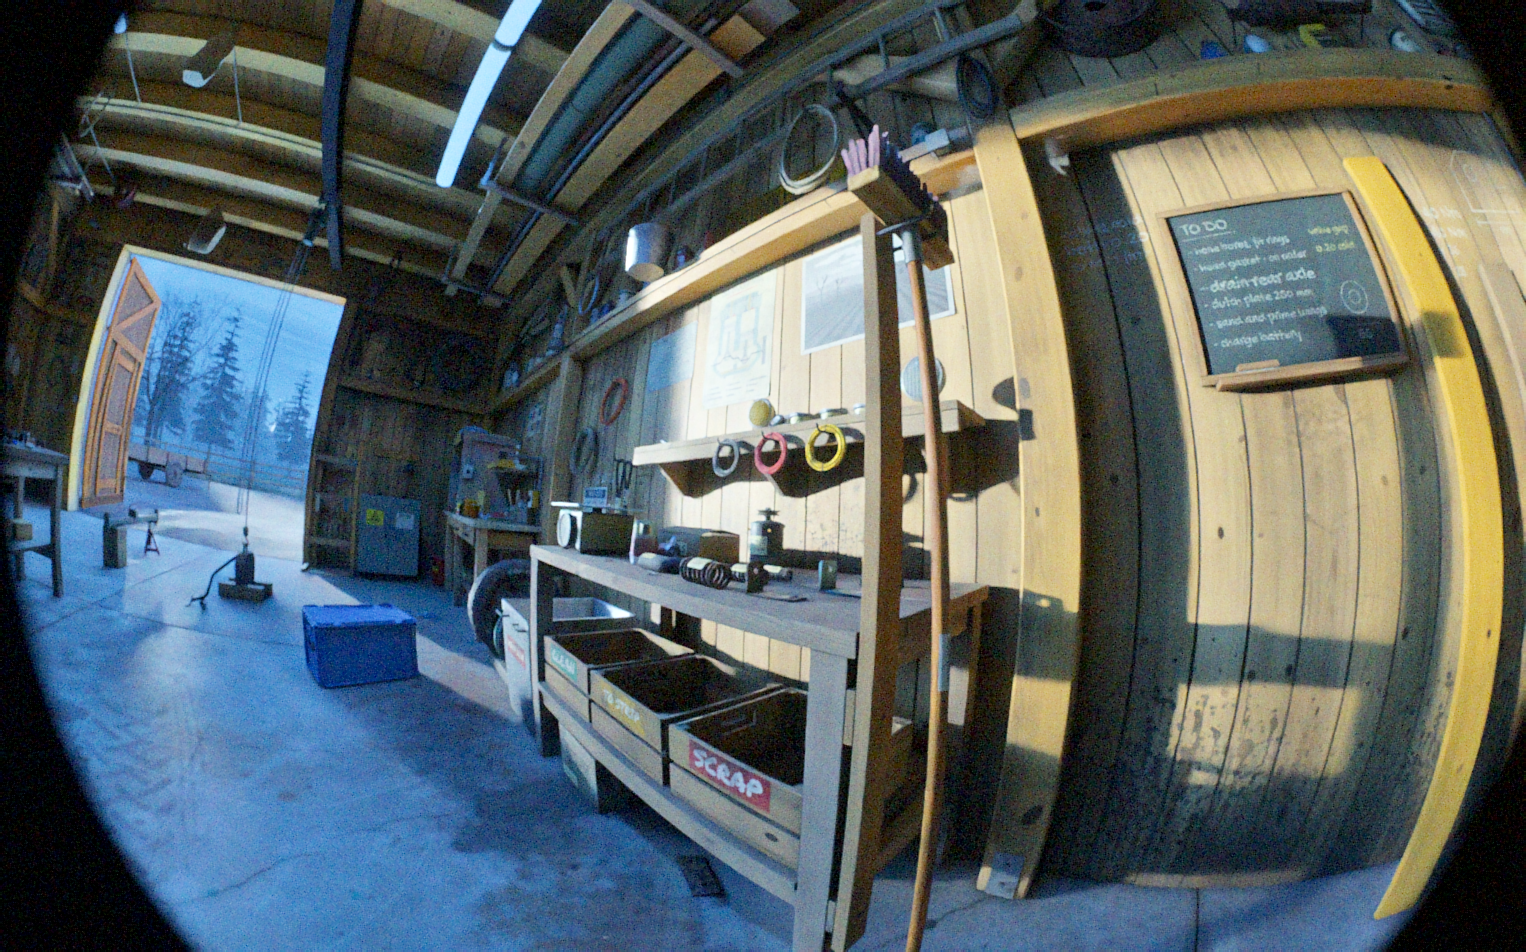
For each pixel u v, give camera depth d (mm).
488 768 1140
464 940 393
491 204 2591
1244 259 702
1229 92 602
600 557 1395
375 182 2667
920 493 1260
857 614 722
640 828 1021
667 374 2260
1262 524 641
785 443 1297
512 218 3311
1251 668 583
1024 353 981
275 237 2806
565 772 1249
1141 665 772
